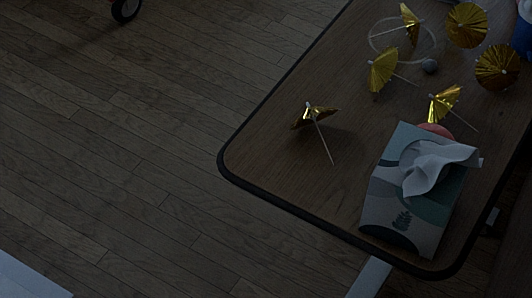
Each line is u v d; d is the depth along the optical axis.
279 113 1.321
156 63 2.511
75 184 2.203
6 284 1.144
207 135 2.334
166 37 2.587
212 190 2.211
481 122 1.327
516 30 1.409
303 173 1.244
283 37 2.609
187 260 2.067
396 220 1.124
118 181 2.216
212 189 2.213
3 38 2.557
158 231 2.119
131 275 2.031
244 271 2.054
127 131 2.331
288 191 1.221
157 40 2.576
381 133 1.303
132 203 2.172
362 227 1.172
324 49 1.421
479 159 1.090
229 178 1.240
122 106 2.391
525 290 1.288
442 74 1.395
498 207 2.214
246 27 2.632
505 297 1.533
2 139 2.293
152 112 2.381
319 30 2.638
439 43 1.445
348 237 1.177
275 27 2.638
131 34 2.589
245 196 2.203
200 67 2.507
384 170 1.091
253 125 1.302
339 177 1.242
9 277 1.155
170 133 2.333
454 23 1.425
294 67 1.393
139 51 2.541
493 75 1.348
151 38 2.581
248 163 1.252
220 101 2.420
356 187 1.232
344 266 2.075
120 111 2.379
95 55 2.523
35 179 2.208
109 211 2.152
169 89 2.443
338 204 1.210
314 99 1.344
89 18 2.631
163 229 2.124
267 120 1.310
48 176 2.217
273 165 1.252
